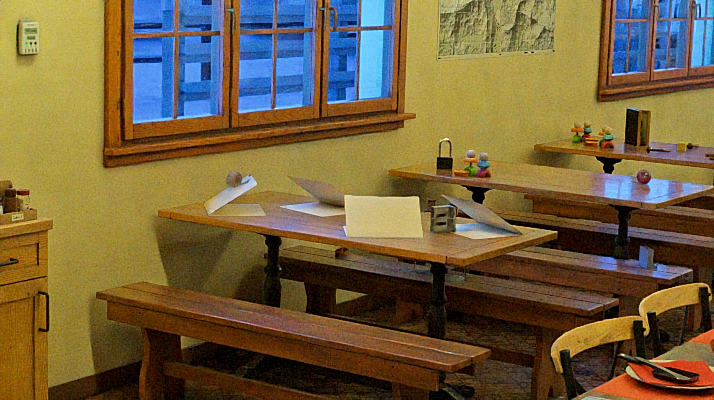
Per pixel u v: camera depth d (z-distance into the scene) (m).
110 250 6.044
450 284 6.274
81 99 5.809
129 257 6.143
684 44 10.773
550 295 6.135
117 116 5.945
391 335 5.374
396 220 5.759
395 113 7.670
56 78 5.686
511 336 7.236
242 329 5.512
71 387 5.938
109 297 5.885
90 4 5.790
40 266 5.013
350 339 5.298
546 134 9.153
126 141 6.031
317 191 6.342
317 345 5.318
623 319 3.990
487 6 8.360
